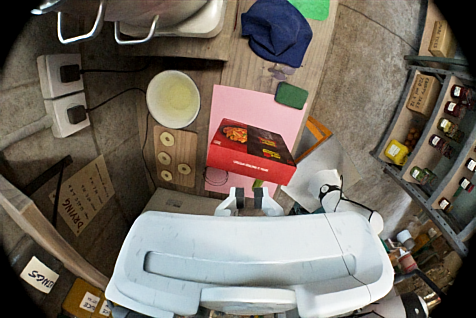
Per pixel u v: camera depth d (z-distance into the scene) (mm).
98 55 294
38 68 147
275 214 126
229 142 368
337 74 1057
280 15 333
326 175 689
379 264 63
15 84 113
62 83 194
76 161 305
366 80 1039
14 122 128
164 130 541
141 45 308
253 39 376
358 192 1682
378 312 181
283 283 73
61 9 68
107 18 129
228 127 451
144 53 319
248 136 433
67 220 270
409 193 1080
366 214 425
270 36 364
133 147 579
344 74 1048
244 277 78
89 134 340
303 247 90
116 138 464
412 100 882
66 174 274
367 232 86
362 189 1654
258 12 333
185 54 322
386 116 1169
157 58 424
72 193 292
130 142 552
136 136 587
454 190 556
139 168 650
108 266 431
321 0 302
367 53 922
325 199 610
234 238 101
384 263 62
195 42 307
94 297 198
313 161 696
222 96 484
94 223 380
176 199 653
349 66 1007
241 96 480
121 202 533
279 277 76
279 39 350
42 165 204
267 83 455
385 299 220
